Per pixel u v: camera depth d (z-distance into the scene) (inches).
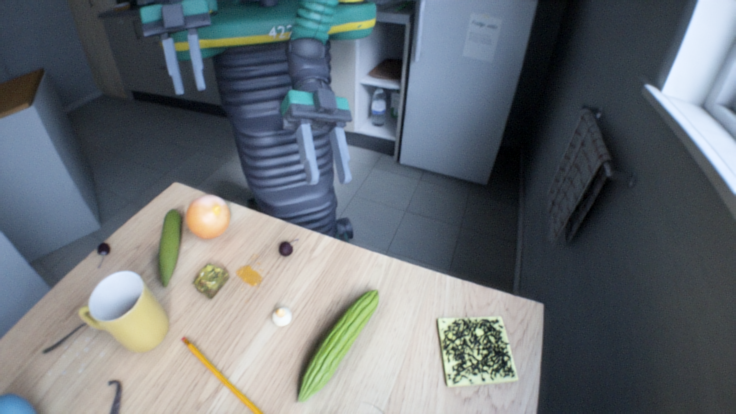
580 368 22.80
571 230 31.30
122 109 108.59
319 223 39.45
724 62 16.77
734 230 11.20
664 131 19.58
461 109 64.99
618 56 30.47
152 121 99.88
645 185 21.14
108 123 99.96
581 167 30.03
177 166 79.69
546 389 27.48
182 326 17.41
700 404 9.89
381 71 78.01
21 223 48.53
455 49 58.15
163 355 15.91
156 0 17.01
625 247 22.08
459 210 69.17
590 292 25.93
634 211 22.03
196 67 19.96
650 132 21.69
